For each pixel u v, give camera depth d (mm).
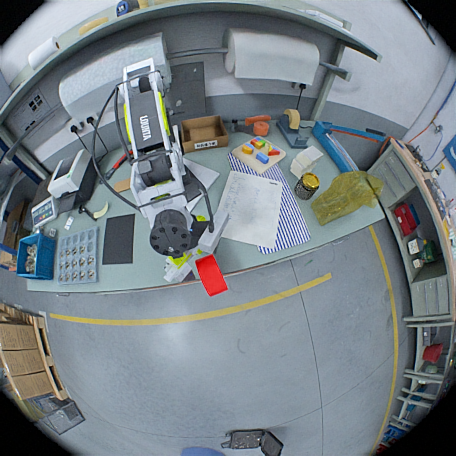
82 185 535
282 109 821
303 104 790
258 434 504
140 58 280
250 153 655
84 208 567
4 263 434
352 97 704
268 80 631
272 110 823
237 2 145
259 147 668
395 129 963
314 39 374
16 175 415
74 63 247
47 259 422
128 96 210
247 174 633
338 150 653
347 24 202
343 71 433
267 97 733
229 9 225
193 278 387
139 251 506
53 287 412
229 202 583
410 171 817
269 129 777
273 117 874
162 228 213
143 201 234
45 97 281
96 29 106
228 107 765
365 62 414
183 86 592
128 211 570
